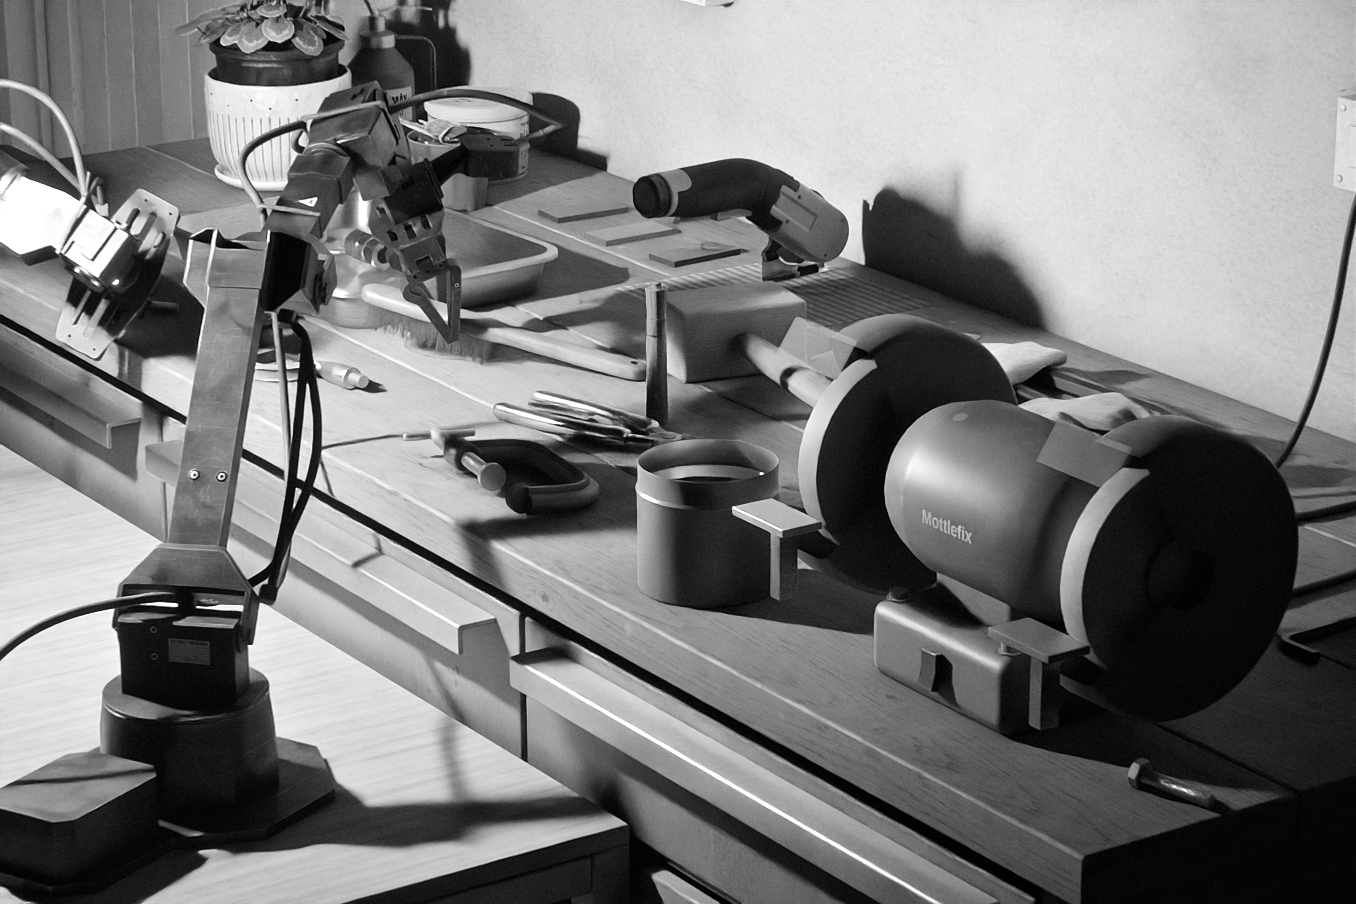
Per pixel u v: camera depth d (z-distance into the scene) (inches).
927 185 133.67
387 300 125.63
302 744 110.63
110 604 105.76
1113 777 91.39
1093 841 87.72
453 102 149.44
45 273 136.92
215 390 108.71
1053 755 92.74
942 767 92.04
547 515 110.49
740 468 105.51
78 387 133.79
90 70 199.79
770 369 120.19
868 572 99.29
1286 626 101.34
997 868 92.42
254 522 120.97
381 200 126.29
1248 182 119.15
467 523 109.83
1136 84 122.94
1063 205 127.32
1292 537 92.16
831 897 98.29
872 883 94.09
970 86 130.51
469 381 123.61
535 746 110.48
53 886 101.15
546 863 104.43
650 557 103.23
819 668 98.49
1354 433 117.06
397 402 121.39
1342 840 93.67
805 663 98.84
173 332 129.37
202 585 106.36
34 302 133.82
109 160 153.90
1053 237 128.09
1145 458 88.82
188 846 104.33
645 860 149.44
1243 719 94.95
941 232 133.46
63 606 123.01
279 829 105.33
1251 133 118.62
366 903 101.24
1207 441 89.65
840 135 137.65
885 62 134.48
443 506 111.32
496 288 132.38
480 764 110.02
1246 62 118.22
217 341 109.26
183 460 108.08
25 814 101.36
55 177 151.11
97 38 198.30
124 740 105.58
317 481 117.15
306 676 116.87
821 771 98.35
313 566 117.88
